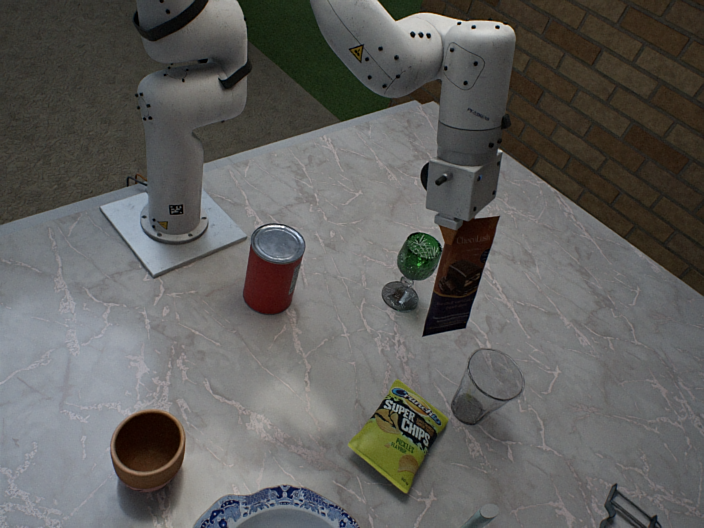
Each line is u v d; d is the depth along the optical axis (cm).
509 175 146.9
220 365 87.2
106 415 77.5
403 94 58.5
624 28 177.7
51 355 81.7
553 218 137.7
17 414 74.8
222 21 79.7
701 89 167.6
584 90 194.4
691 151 175.3
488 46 55.5
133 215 103.6
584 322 114.1
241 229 109.2
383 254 113.9
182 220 99.3
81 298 89.7
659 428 99.4
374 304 103.8
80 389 79.2
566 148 206.7
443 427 87.4
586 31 186.6
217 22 79.3
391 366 94.9
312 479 78.1
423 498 80.0
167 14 74.4
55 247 95.5
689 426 101.4
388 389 91.5
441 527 77.7
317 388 88.5
